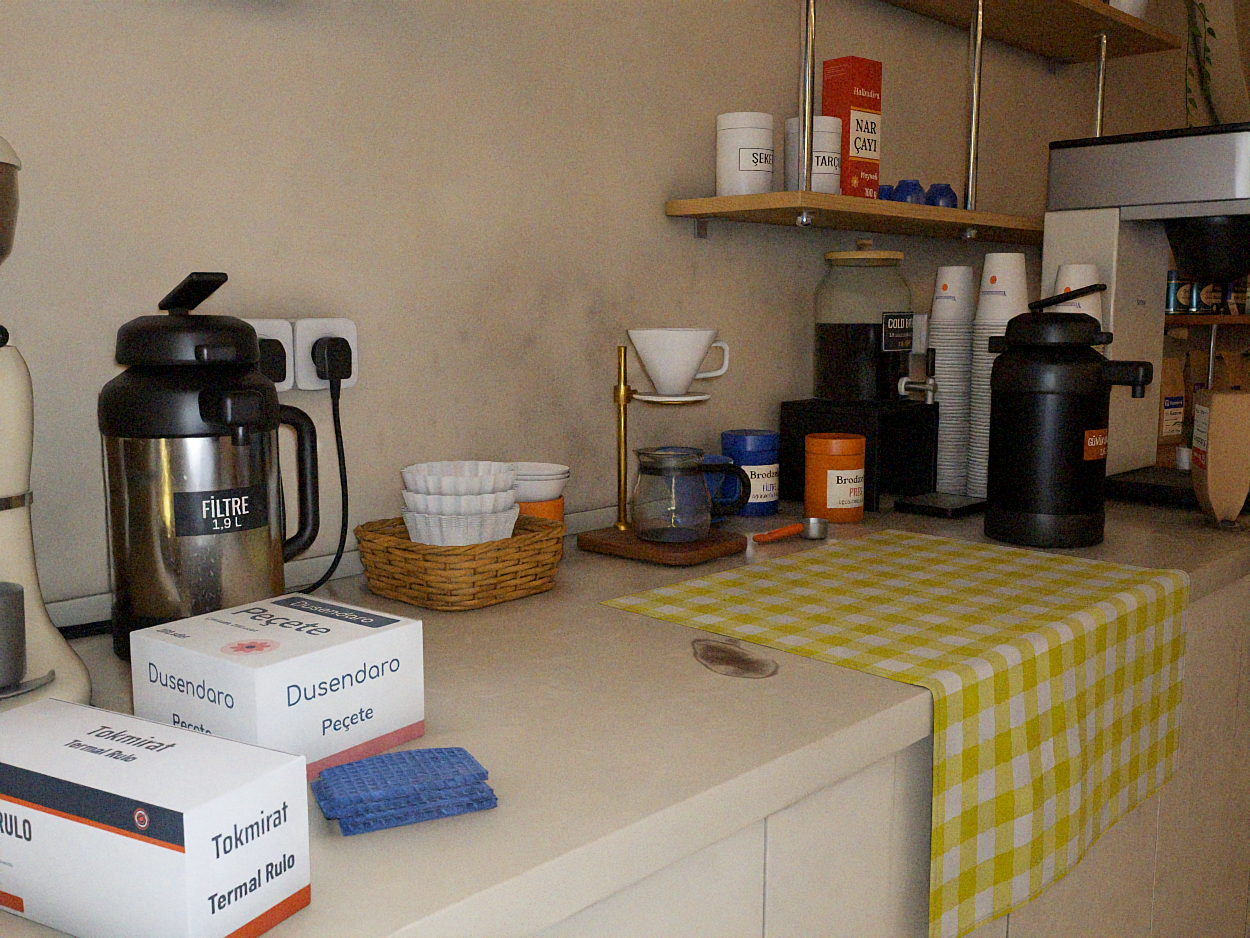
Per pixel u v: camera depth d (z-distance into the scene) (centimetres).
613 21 164.9
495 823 74.1
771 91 191.5
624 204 169.9
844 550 156.1
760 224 192.7
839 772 90.6
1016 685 110.2
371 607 126.8
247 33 126.7
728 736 89.1
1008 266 187.3
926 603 128.5
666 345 147.0
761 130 168.7
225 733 78.9
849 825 96.6
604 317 169.2
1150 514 183.7
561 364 164.0
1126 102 291.5
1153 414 209.3
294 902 62.9
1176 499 188.8
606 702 96.7
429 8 142.9
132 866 57.8
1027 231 212.5
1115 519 179.4
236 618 88.5
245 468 106.9
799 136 167.6
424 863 68.8
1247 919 183.9
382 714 85.5
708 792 79.1
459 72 147.0
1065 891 130.5
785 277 198.9
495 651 110.8
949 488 201.0
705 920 83.8
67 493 117.7
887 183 218.4
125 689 99.8
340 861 69.0
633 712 94.3
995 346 164.9
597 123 164.6
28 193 112.5
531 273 158.5
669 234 177.3
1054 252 199.3
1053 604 128.1
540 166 157.9
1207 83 324.9
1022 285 188.0
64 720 68.2
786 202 160.4
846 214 172.9
